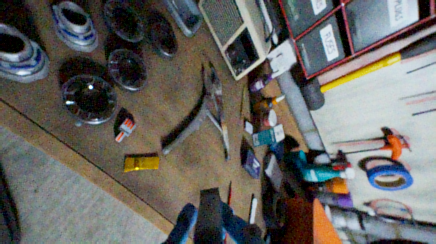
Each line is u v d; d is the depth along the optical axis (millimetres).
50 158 797
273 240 567
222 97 473
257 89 594
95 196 883
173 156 339
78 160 235
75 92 232
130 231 967
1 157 711
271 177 597
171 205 319
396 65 429
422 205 660
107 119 252
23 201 728
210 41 496
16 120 205
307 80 498
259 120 645
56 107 229
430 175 571
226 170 452
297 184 817
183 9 429
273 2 491
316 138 734
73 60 251
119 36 288
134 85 289
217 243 86
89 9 278
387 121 521
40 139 215
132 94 301
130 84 284
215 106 458
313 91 490
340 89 520
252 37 434
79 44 250
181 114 371
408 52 370
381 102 495
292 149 823
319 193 836
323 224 633
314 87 484
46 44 234
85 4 275
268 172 589
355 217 830
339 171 676
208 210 111
